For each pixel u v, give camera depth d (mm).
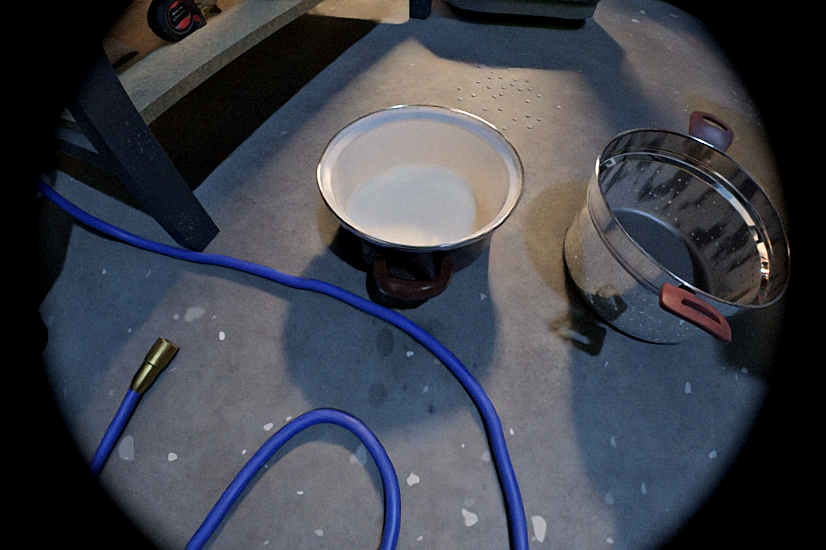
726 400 327
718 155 360
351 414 329
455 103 611
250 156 532
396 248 313
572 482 294
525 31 798
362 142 428
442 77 661
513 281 411
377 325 379
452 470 302
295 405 332
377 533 273
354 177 452
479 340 370
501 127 574
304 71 677
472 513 282
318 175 358
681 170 397
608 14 912
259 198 482
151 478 287
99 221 392
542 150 543
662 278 275
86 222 379
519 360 359
